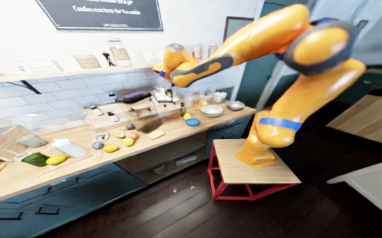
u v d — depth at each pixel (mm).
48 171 579
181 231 913
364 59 2323
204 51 1029
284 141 366
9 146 674
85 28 632
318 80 277
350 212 953
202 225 937
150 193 1183
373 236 828
